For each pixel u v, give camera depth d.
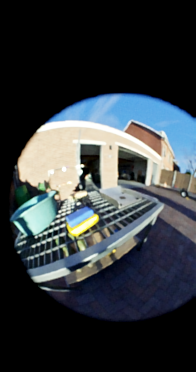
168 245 0.726
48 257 0.080
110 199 0.352
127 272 0.478
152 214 0.278
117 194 0.485
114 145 1.954
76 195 0.373
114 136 1.705
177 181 4.559
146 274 0.443
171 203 2.055
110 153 2.058
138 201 0.422
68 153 1.150
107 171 2.380
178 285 0.223
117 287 0.332
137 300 0.202
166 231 0.965
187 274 0.285
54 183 1.269
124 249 0.553
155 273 0.436
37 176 0.739
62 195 1.611
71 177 1.601
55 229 0.166
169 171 4.790
